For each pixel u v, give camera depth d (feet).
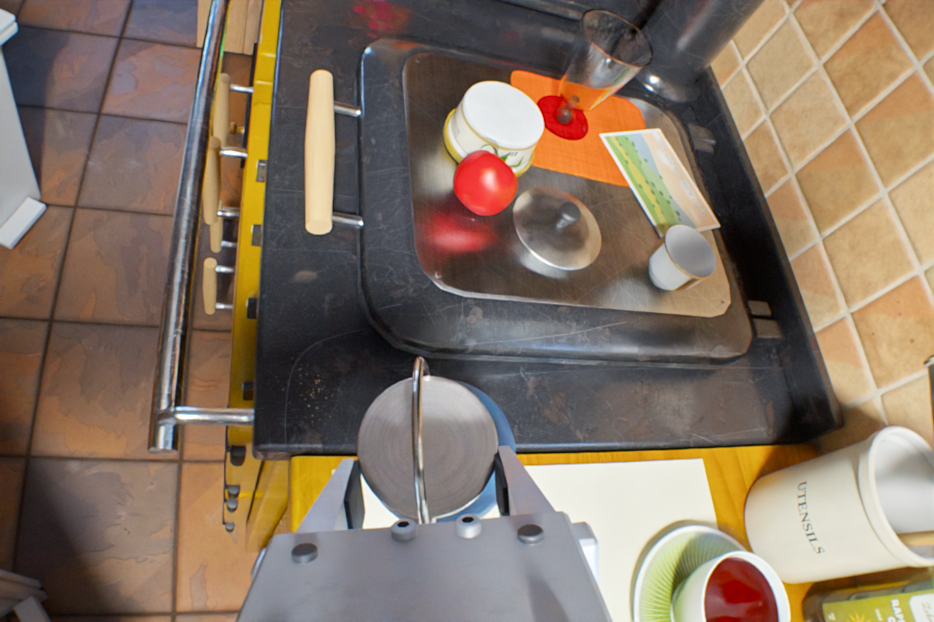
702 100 2.925
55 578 3.604
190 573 3.913
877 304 2.118
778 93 2.599
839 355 2.260
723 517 2.000
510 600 0.386
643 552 1.834
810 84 2.433
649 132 2.481
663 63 2.722
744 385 2.295
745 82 2.789
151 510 3.998
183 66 5.705
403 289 1.776
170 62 5.674
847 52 2.259
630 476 1.936
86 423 4.083
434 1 2.678
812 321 2.391
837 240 2.296
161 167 5.154
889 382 2.052
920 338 1.951
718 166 2.808
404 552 0.448
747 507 2.028
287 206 1.950
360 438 0.772
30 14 5.364
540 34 2.836
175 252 1.868
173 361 1.722
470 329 1.808
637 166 2.350
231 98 5.731
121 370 4.326
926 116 1.950
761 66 2.694
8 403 3.943
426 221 1.890
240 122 5.644
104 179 4.918
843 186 2.277
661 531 1.887
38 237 4.511
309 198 1.795
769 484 1.996
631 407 2.066
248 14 5.567
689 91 2.841
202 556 3.987
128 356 4.387
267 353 1.718
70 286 4.446
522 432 1.885
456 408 0.777
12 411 3.932
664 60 2.710
